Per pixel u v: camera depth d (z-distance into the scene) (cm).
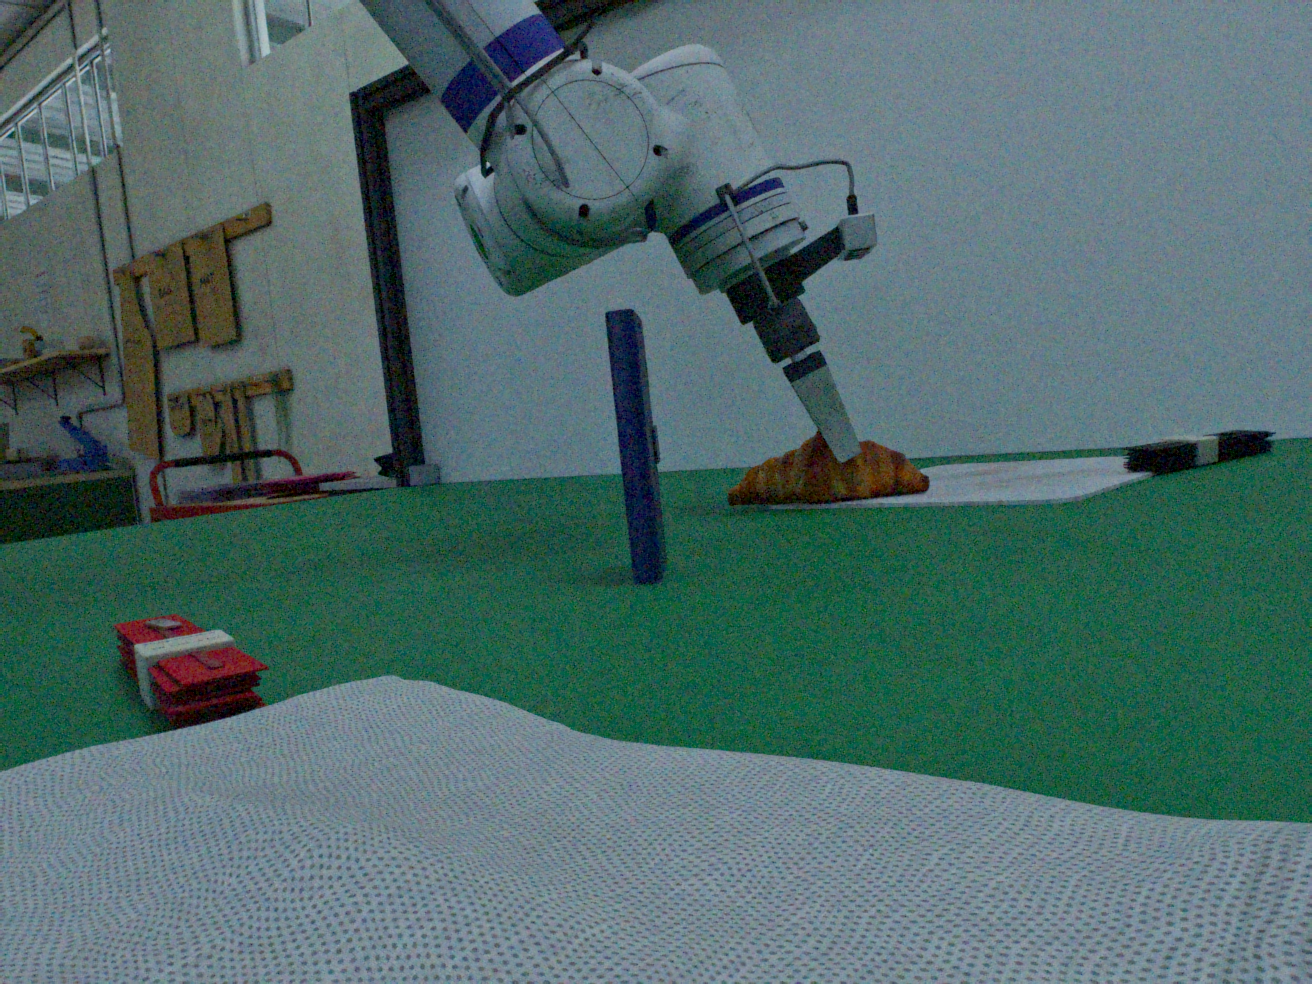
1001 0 117.9
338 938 18.0
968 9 120.4
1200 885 16.3
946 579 50.4
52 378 558.7
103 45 464.0
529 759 27.1
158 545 119.6
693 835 21.3
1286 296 103.5
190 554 104.4
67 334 537.6
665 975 16.2
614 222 67.0
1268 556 47.9
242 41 388.3
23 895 21.6
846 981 15.8
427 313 191.2
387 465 260.9
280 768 28.4
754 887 19.0
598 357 164.8
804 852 20.0
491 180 79.3
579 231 67.9
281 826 21.2
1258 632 35.4
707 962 16.6
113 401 507.7
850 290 134.6
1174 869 17.0
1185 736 26.5
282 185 377.8
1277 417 105.3
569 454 171.7
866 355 134.3
